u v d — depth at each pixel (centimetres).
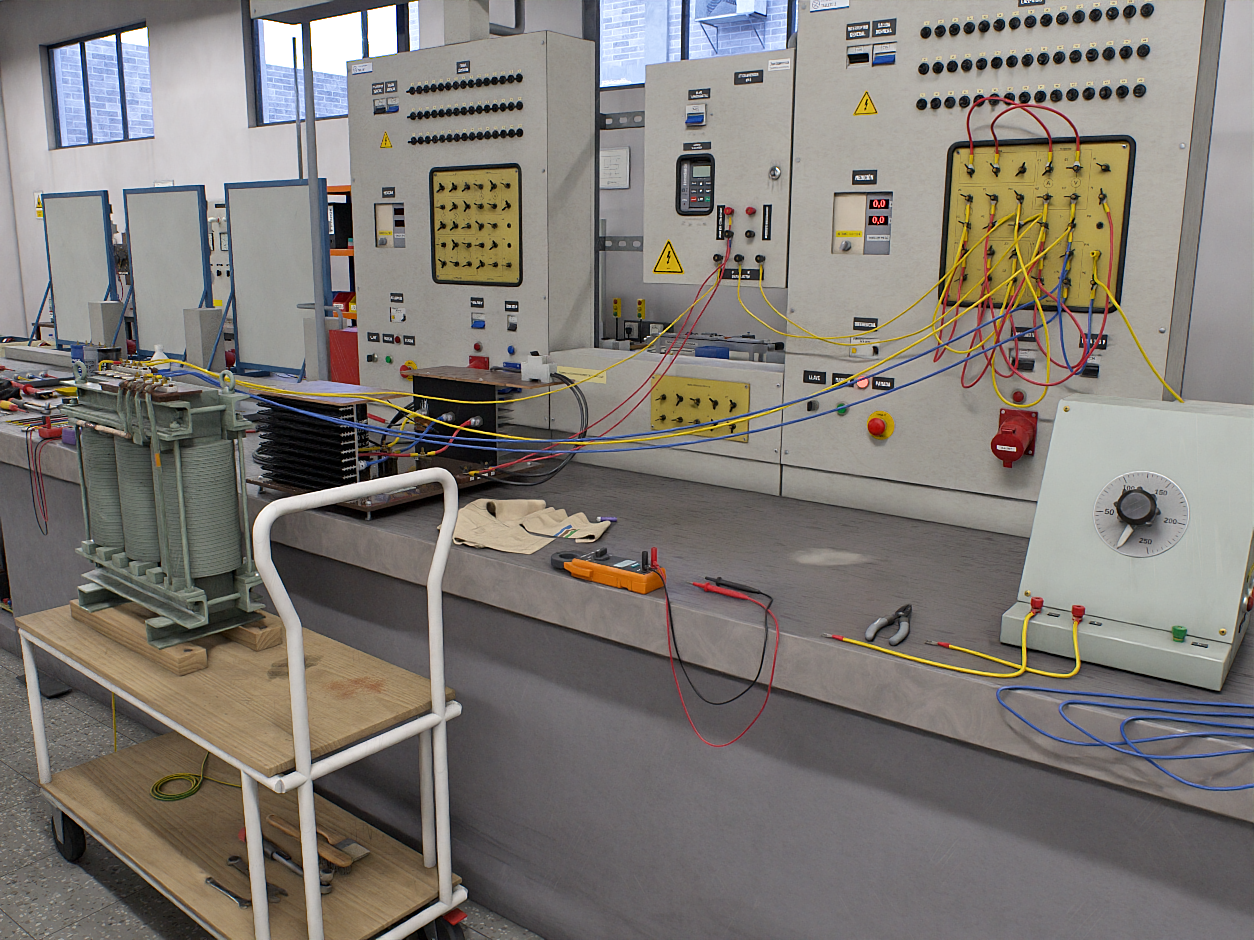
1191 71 181.5
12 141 1058.1
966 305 212.3
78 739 303.4
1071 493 161.1
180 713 187.4
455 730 224.5
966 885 158.0
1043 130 198.0
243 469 209.8
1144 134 187.7
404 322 315.6
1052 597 158.7
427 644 225.2
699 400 255.0
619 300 593.0
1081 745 135.5
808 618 167.4
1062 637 150.7
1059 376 204.1
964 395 216.1
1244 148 422.8
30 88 1017.5
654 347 589.3
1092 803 144.3
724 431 252.6
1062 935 150.1
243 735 179.4
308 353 392.6
